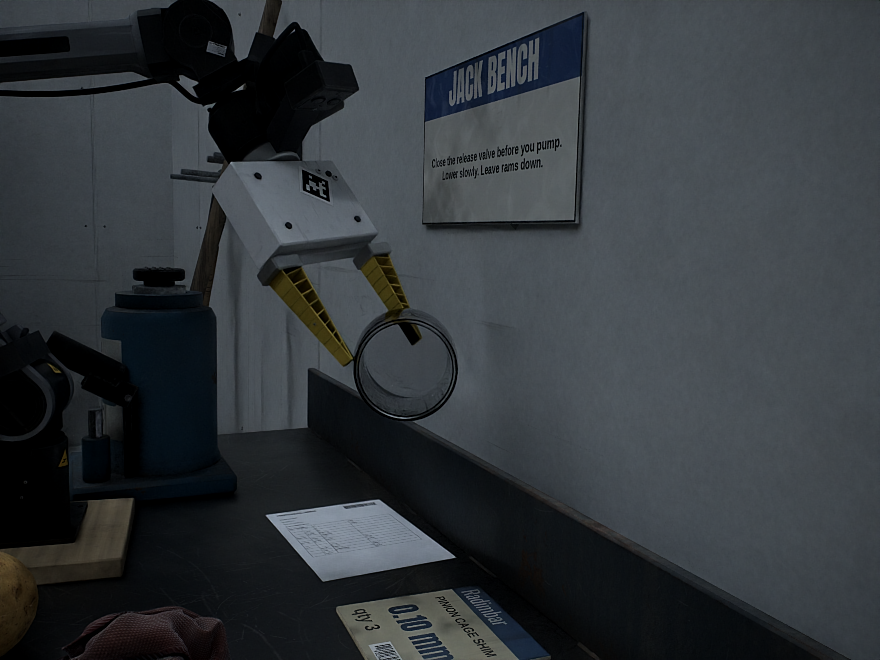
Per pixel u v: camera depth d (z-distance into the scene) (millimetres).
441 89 852
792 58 451
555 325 675
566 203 648
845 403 427
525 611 633
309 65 641
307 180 707
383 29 1009
